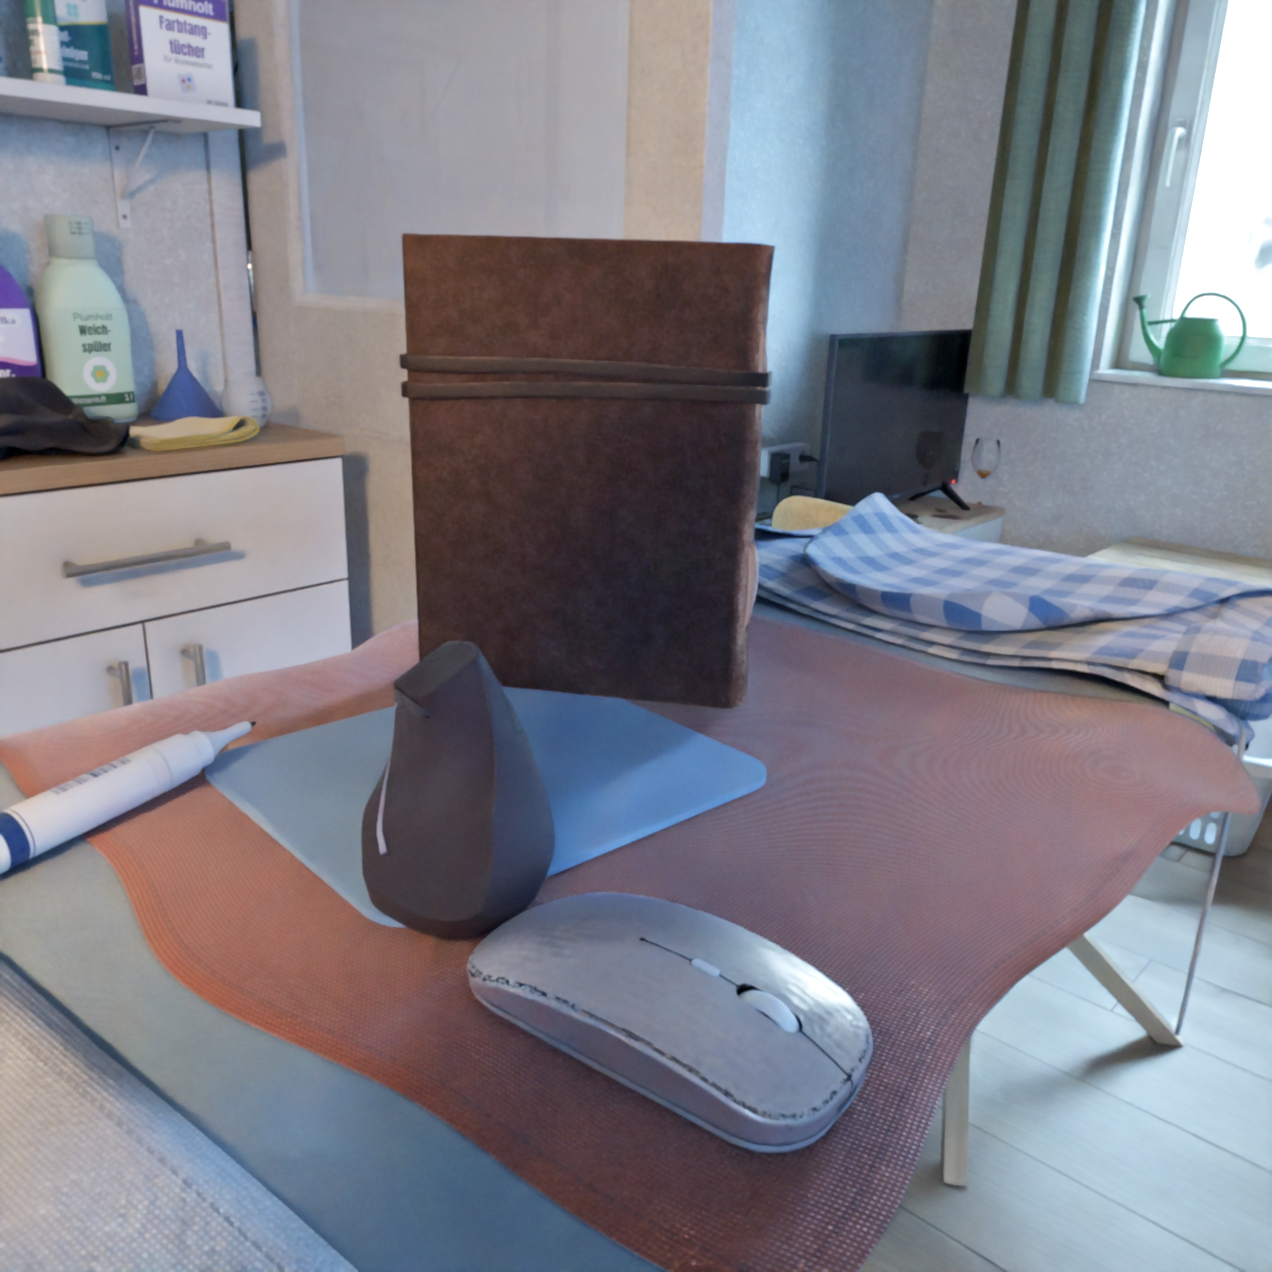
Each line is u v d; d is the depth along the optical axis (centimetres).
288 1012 29.7
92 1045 27.8
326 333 164.4
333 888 35.6
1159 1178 142.7
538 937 30.1
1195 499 284.3
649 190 119.4
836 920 34.9
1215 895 209.5
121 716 47.7
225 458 138.3
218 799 41.2
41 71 129.0
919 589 68.1
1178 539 289.1
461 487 49.3
